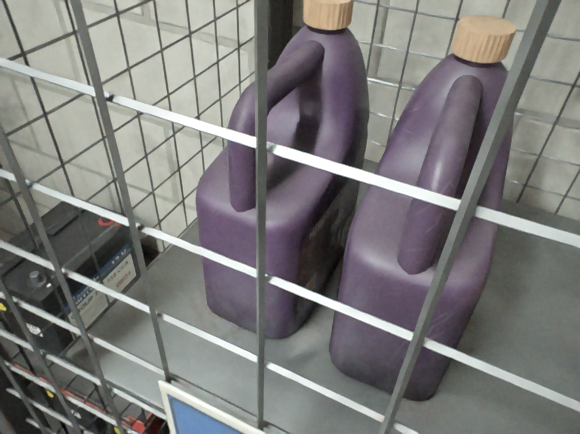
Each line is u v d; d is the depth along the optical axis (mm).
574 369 495
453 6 619
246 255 429
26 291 916
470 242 377
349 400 179
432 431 441
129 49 902
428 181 313
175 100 927
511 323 533
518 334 523
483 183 99
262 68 105
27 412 423
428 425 445
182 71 877
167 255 587
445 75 407
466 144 321
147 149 1050
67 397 335
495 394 471
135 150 1070
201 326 513
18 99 1149
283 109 465
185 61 860
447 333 385
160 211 1165
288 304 465
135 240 171
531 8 585
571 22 577
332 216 469
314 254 456
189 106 920
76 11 119
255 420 224
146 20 847
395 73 702
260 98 110
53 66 1023
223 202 409
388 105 738
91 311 1052
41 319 955
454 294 354
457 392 470
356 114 461
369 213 398
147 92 947
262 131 116
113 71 954
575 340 521
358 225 391
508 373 133
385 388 457
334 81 440
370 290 382
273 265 424
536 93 637
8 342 1065
